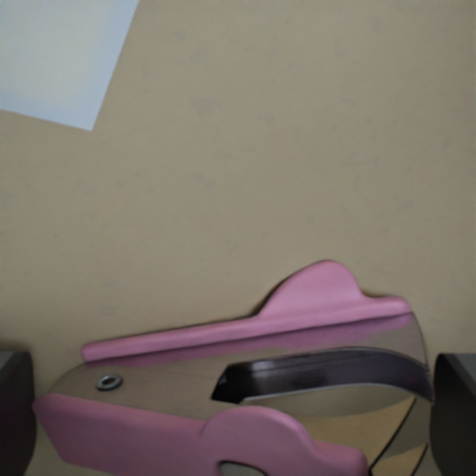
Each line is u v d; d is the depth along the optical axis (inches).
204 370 5.24
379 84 4.99
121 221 5.26
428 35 4.87
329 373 5.46
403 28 4.84
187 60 4.79
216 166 5.14
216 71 4.84
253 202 5.29
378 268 5.65
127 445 4.83
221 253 5.45
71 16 4.53
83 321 5.60
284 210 5.35
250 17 4.71
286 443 4.03
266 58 4.83
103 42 4.62
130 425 4.69
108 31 4.60
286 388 5.40
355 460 4.01
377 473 4.52
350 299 5.39
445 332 5.99
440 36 4.88
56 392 5.31
